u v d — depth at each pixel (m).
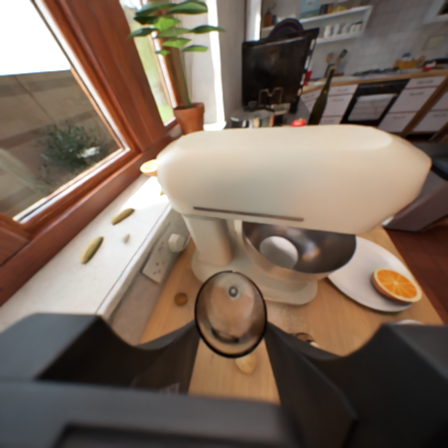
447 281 1.047
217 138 0.189
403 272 0.338
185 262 0.438
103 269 0.268
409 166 0.120
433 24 1.870
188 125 0.571
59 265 0.285
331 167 0.132
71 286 0.252
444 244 1.224
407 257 1.189
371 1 1.852
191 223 0.265
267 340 0.100
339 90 2.099
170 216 0.367
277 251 0.378
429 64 1.916
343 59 2.262
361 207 0.144
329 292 0.343
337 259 0.264
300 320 0.314
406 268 0.358
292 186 0.149
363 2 1.792
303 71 0.944
